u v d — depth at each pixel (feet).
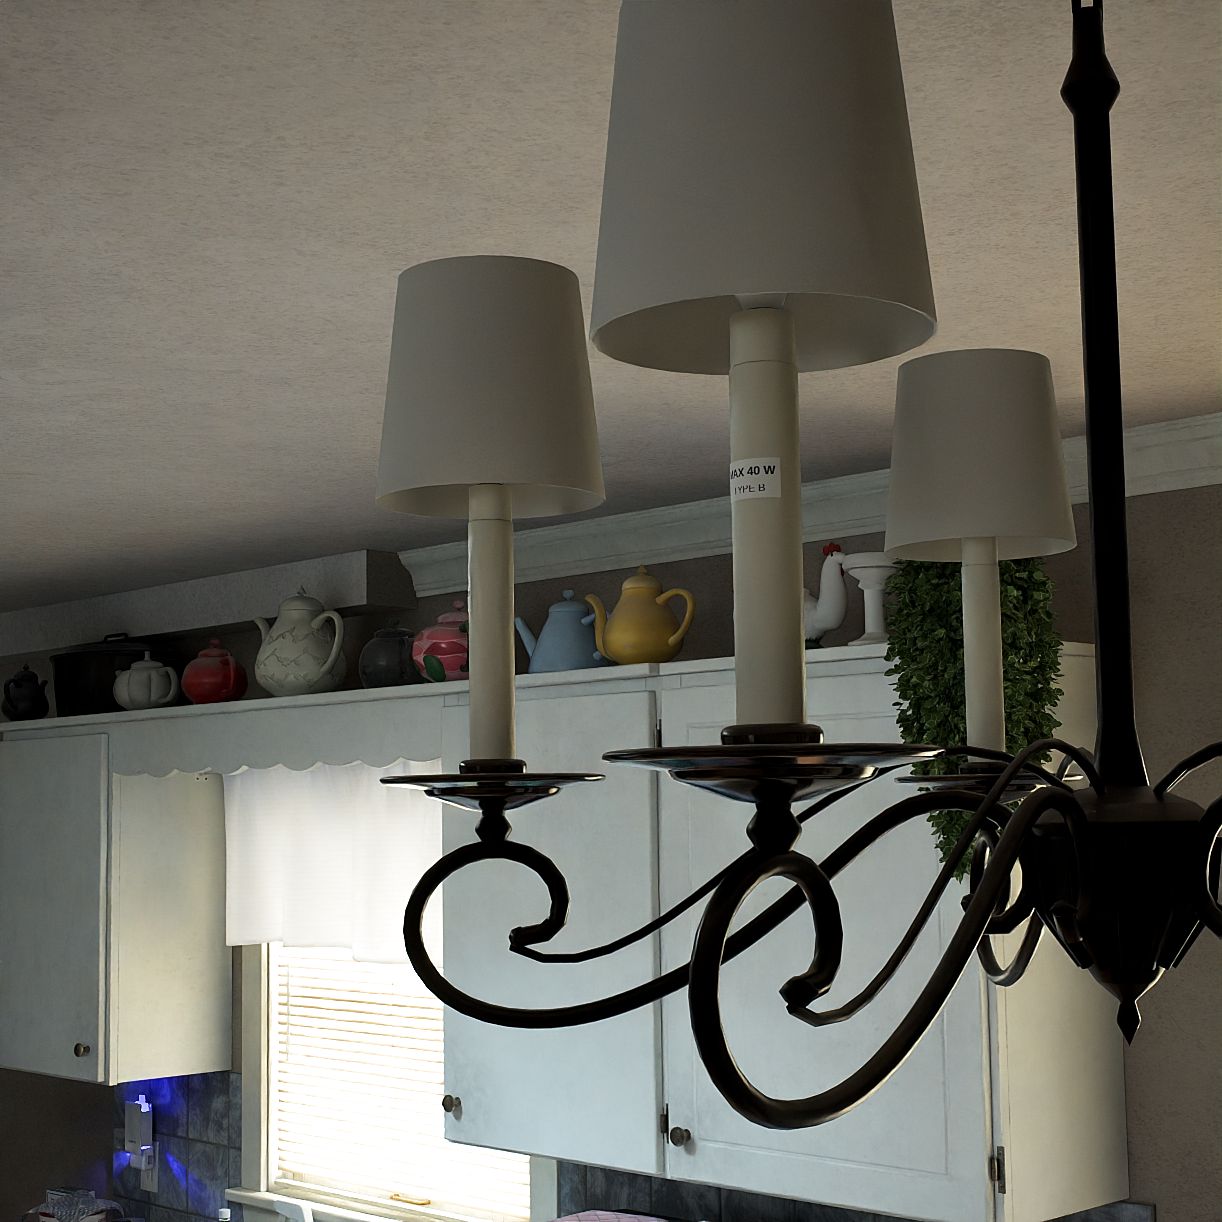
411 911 2.937
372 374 7.805
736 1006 9.459
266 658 12.442
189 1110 14.613
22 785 14.601
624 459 9.751
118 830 13.817
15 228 5.824
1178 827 2.538
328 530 11.987
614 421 8.808
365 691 11.612
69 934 13.983
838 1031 9.008
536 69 4.647
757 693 1.908
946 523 3.456
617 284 1.888
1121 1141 9.071
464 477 2.807
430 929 12.185
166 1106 14.839
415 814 12.541
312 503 10.957
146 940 13.899
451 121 4.986
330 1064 13.561
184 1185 14.603
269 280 6.426
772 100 1.840
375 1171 13.143
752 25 1.857
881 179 1.867
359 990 13.375
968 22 4.409
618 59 1.965
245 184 5.454
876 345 2.082
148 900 13.936
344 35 4.429
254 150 5.179
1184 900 2.551
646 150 1.884
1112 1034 9.093
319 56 4.548
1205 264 6.406
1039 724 8.542
